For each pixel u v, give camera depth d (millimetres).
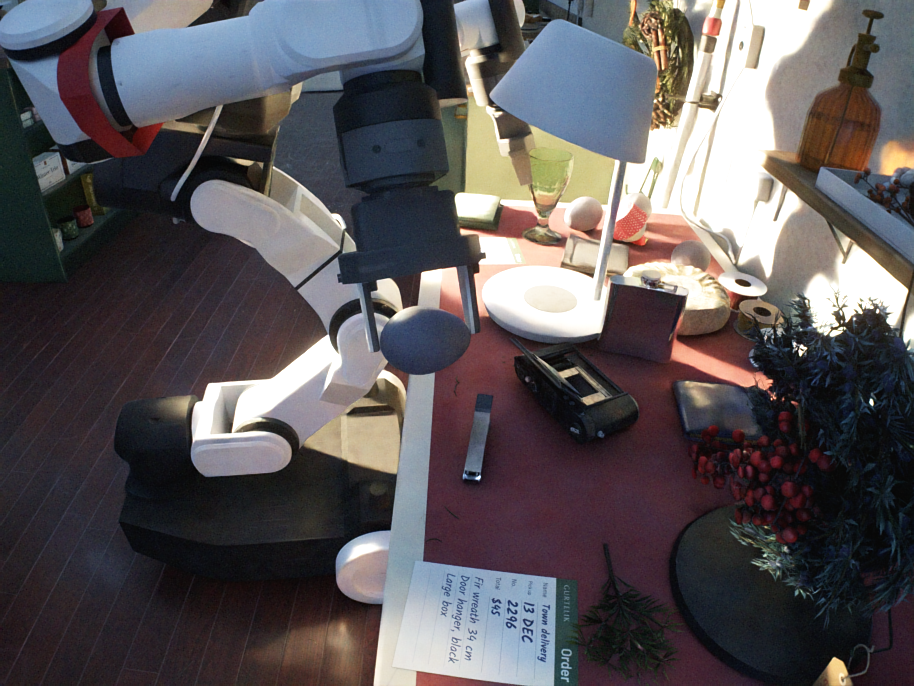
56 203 2385
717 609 439
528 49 636
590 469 581
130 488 1211
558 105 597
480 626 439
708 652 420
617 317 715
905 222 501
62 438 1573
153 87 415
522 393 675
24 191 2070
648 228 1081
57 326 2037
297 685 1067
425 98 455
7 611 1122
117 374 1826
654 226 1091
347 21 413
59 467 1482
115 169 871
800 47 790
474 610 450
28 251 2215
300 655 1119
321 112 4664
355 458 1323
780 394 424
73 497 1403
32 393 1723
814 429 365
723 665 411
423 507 535
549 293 830
